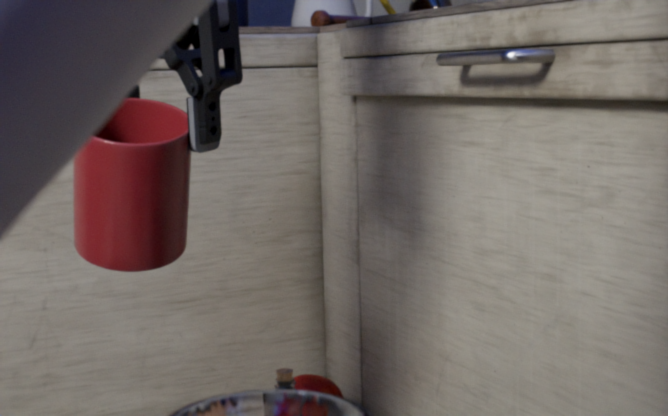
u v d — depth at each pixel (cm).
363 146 98.0
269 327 107.2
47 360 96.7
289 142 105.9
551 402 73.5
